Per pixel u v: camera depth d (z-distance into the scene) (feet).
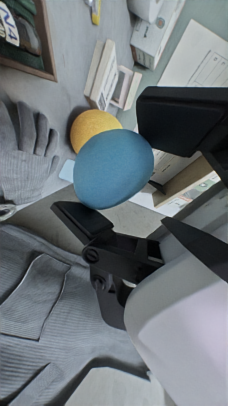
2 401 0.397
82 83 0.567
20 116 0.383
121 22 0.553
